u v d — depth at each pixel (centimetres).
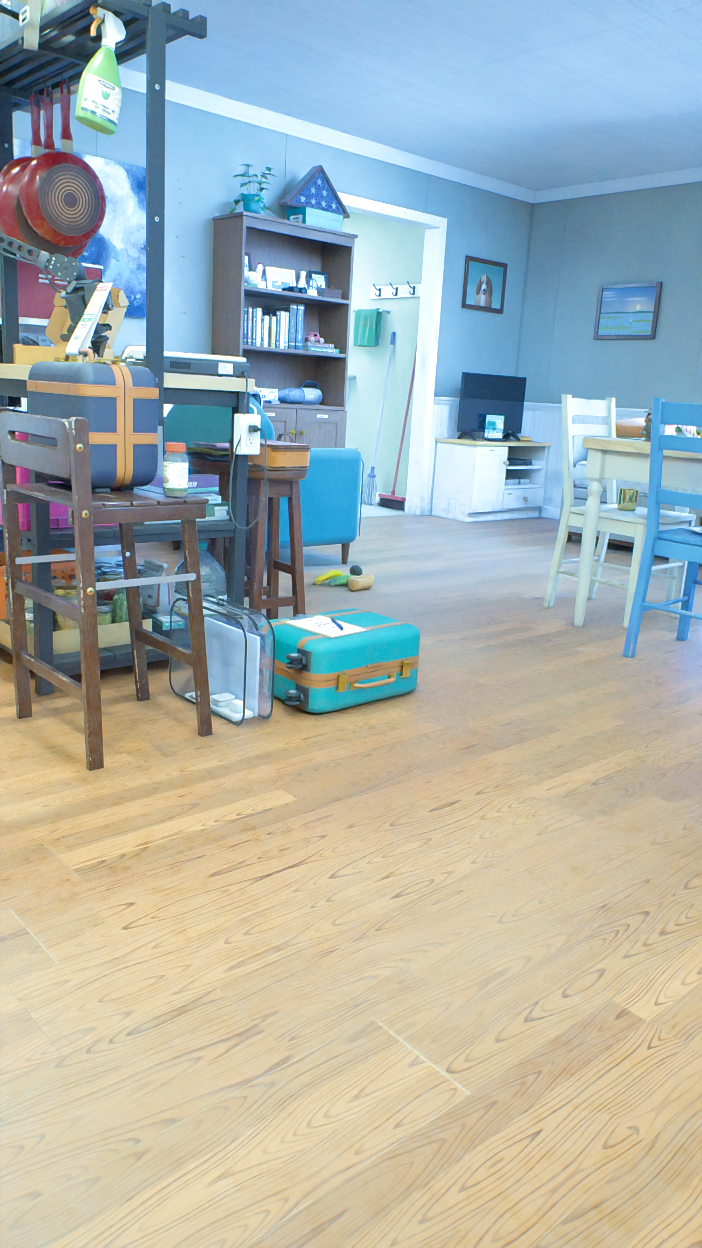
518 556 539.9
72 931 151.1
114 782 207.5
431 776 221.0
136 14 233.4
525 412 732.0
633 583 374.7
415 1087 121.6
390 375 730.9
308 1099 118.4
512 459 705.9
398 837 189.7
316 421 569.6
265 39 423.1
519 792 215.0
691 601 362.0
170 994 137.1
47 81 300.0
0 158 312.1
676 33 388.7
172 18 238.8
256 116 531.0
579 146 568.0
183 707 257.7
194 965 144.2
